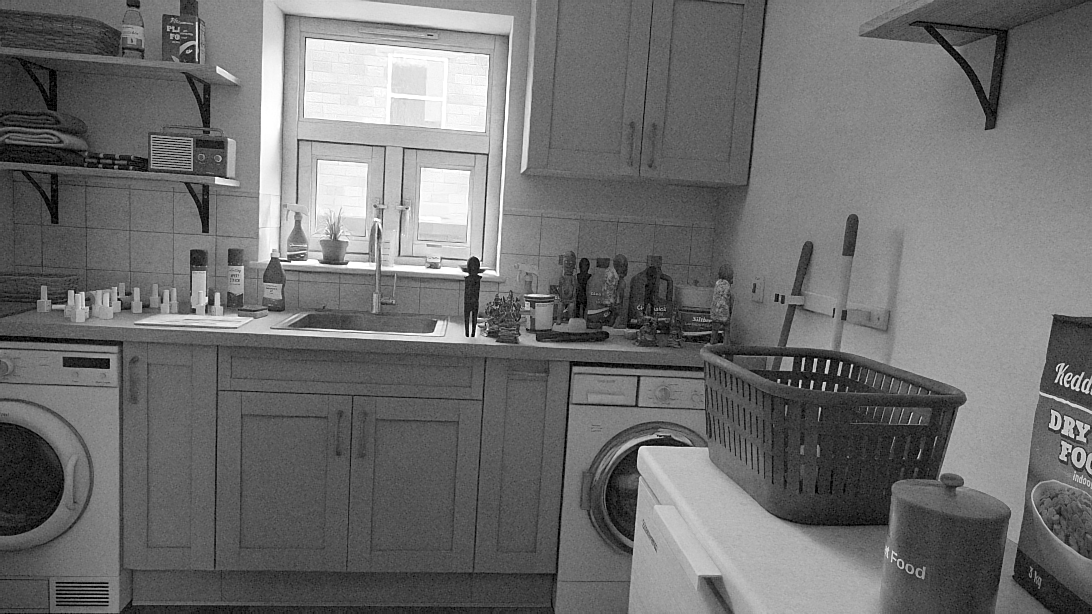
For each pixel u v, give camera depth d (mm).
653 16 2422
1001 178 1328
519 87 2726
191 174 2462
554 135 2443
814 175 2058
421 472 2281
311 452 2236
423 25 2913
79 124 2453
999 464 1295
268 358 2187
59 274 2552
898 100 1666
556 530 2345
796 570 964
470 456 2284
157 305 2498
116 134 2594
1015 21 1276
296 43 2902
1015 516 1252
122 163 2403
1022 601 919
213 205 2660
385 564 2298
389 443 2259
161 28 2567
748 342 2472
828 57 2012
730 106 2496
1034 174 1250
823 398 1058
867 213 1772
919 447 1108
